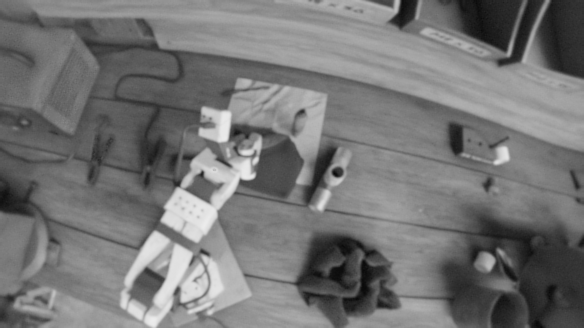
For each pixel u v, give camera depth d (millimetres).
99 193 589
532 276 491
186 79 664
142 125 631
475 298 520
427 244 611
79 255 554
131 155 614
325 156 641
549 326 445
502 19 240
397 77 635
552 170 682
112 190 593
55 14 272
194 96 655
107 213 581
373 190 631
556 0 301
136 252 568
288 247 593
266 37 592
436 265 601
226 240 573
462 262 605
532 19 223
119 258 562
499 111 641
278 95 666
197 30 594
